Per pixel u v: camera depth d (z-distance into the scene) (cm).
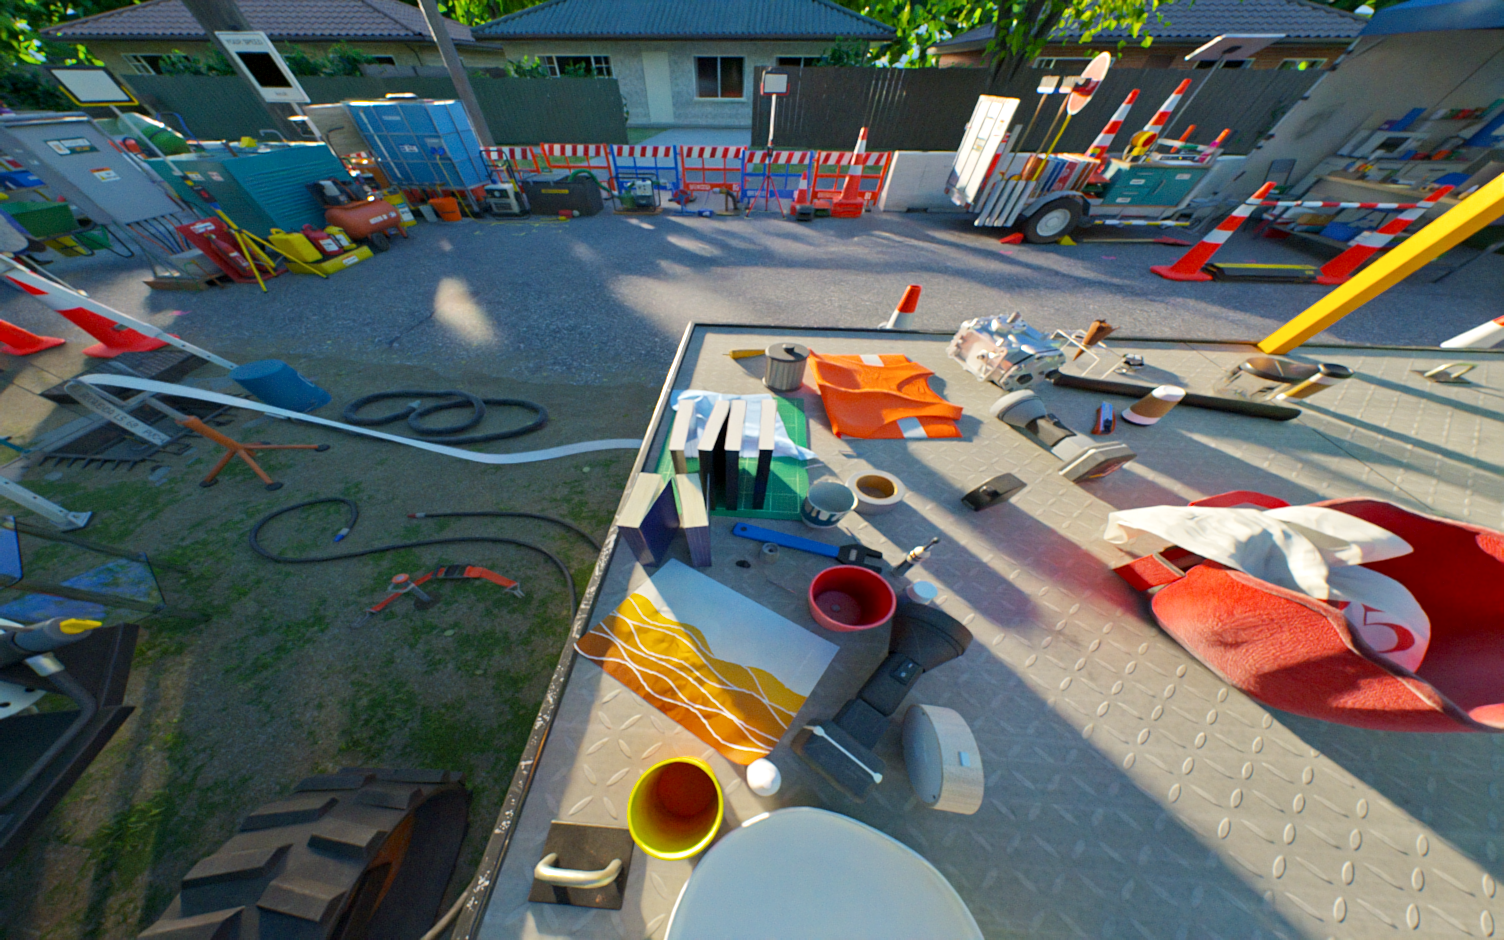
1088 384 99.0
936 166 555.3
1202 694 51.6
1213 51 418.9
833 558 65.8
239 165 367.9
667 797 43.8
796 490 76.2
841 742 40.6
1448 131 472.1
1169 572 55.9
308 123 528.1
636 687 51.8
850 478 72.8
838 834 41.1
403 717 126.5
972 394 99.9
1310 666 42.3
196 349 220.4
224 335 309.3
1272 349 114.3
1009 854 40.9
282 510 184.5
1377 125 471.7
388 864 89.3
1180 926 37.5
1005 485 68.3
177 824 108.6
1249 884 39.4
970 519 71.7
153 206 347.4
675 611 59.2
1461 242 494.3
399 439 181.8
